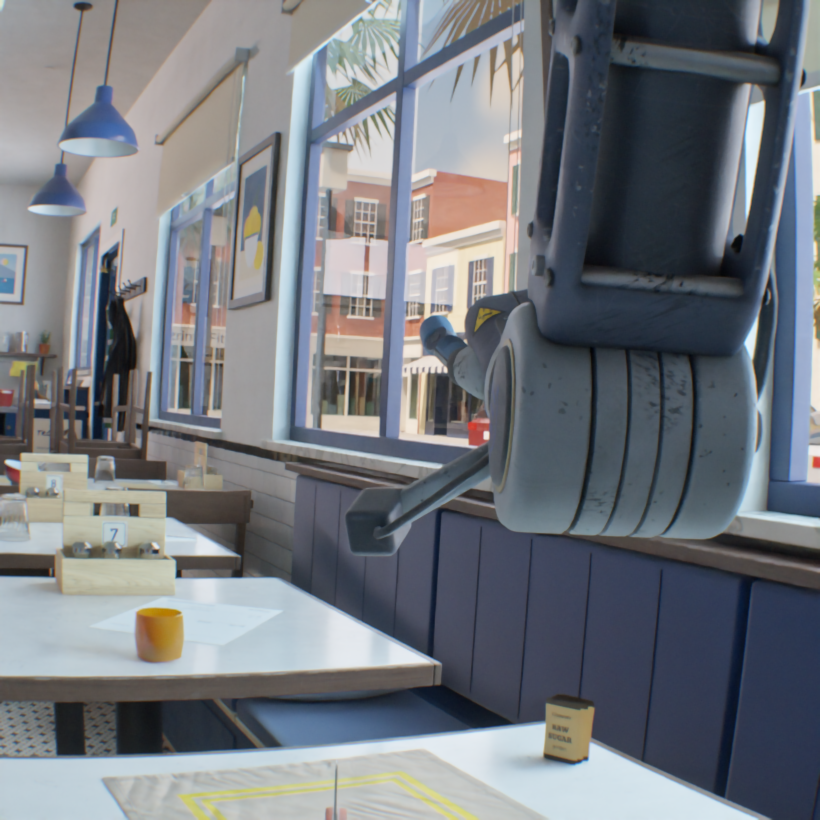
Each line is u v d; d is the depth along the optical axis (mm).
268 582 1961
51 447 5356
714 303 280
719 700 1476
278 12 3879
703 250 281
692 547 1526
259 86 4034
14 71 6045
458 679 2208
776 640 1383
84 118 3541
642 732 1634
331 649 1446
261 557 3698
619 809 862
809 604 1332
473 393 473
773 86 256
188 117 5151
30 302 9813
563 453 292
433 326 525
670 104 260
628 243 279
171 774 892
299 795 870
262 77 4005
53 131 7638
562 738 990
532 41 2157
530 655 1959
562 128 301
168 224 5722
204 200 5004
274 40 3895
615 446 292
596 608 1779
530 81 2161
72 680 1182
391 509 377
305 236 3614
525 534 2006
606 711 1727
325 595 2937
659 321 285
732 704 1460
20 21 5137
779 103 254
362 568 2708
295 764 952
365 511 376
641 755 1629
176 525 2736
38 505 2573
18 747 2878
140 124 6587
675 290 280
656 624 1627
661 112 262
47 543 2236
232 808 825
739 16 252
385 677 1363
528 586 1981
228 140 4337
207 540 2487
